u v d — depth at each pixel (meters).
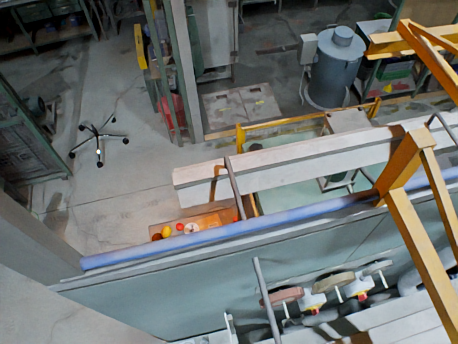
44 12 4.295
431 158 0.649
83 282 0.809
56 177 3.646
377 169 1.722
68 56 4.774
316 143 1.247
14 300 3.008
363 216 0.904
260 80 4.400
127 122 4.080
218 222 2.470
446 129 1.185
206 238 0.796
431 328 0.911
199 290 1.133
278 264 1.093
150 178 3.672
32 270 0.688
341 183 1.643
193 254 0.828
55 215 3.460
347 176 1.663
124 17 4.784
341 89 3.816
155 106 4.040
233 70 4.208
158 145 3.894
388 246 1.323
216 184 1.205
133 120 4.094
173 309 1.303
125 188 3.614
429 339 0.936
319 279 1.487
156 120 4.084
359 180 1.690
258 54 4.793
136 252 0.778
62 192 3.601
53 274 0.734
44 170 3.689
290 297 1.361
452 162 2.706
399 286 1.829
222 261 0.916
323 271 1.356
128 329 2.887
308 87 4.309
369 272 1.430
